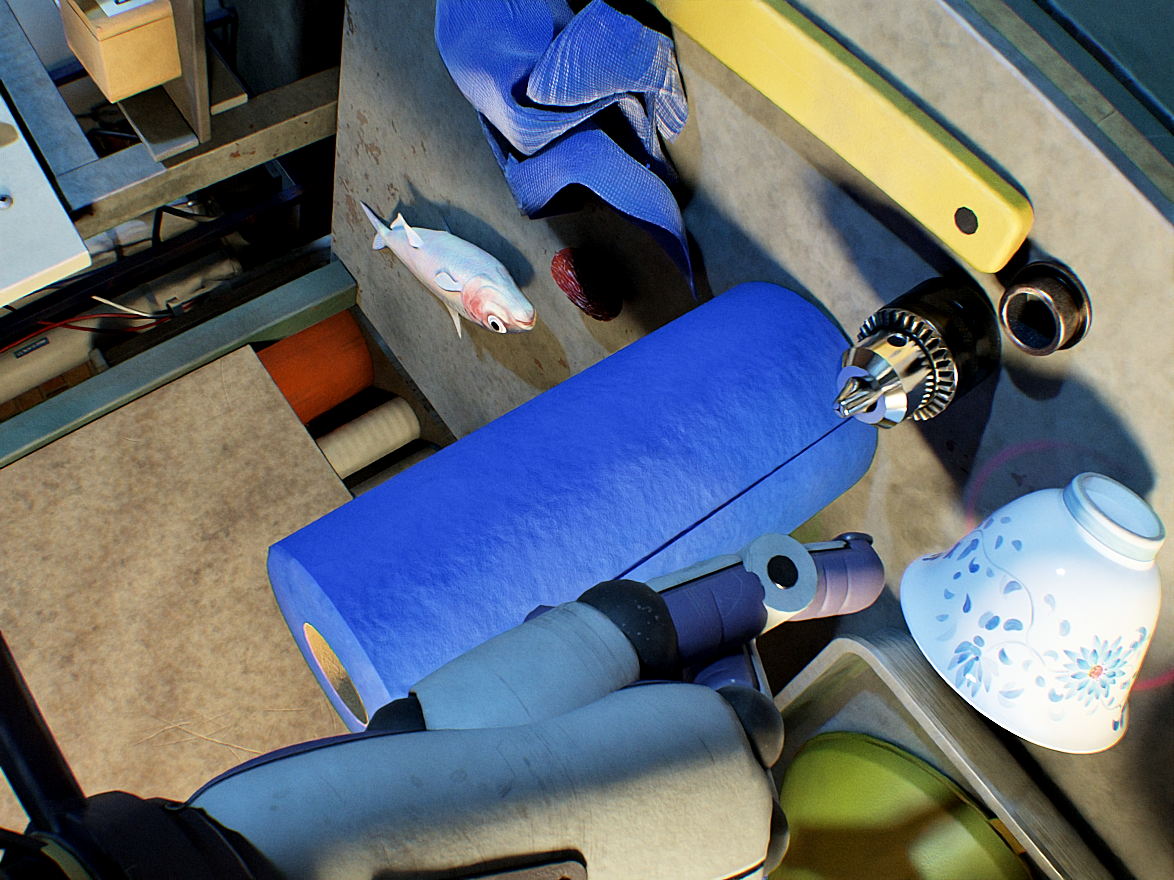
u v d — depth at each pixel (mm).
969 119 352
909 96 368
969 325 372
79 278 2771
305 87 930
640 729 195
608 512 388
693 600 225
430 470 395
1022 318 366
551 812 181
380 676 344
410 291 793
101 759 658
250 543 752
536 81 441
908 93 367
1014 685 342
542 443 398
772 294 461
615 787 187
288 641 725
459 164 648
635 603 218
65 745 657
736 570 233
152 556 732
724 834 198
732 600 228
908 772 536
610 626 212
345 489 788
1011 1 360
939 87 356
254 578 741
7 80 869
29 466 742
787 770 624
